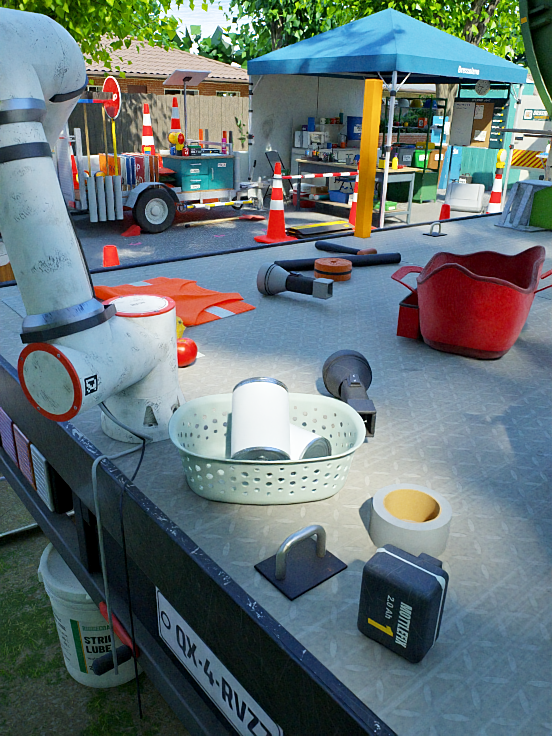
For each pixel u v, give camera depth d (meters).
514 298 1.275
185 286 1.815
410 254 2.350
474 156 12.852
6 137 0.757
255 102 9.805
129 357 0.894
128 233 7.360
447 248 2.475
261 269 1.746
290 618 0.661
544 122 10.868
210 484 0.885
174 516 0.819
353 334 1.499
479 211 5.909
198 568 0.722
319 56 8.367
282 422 0.816
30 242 0.791
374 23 8.772
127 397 0.980
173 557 0.773
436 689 0.582
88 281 0.933
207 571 0.709
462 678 0.595
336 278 1.945
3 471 1.769
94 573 1.341
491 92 12.233
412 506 0.817
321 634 0.641
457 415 1.115
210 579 0.703
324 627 0.650
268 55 9.332
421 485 0.903
